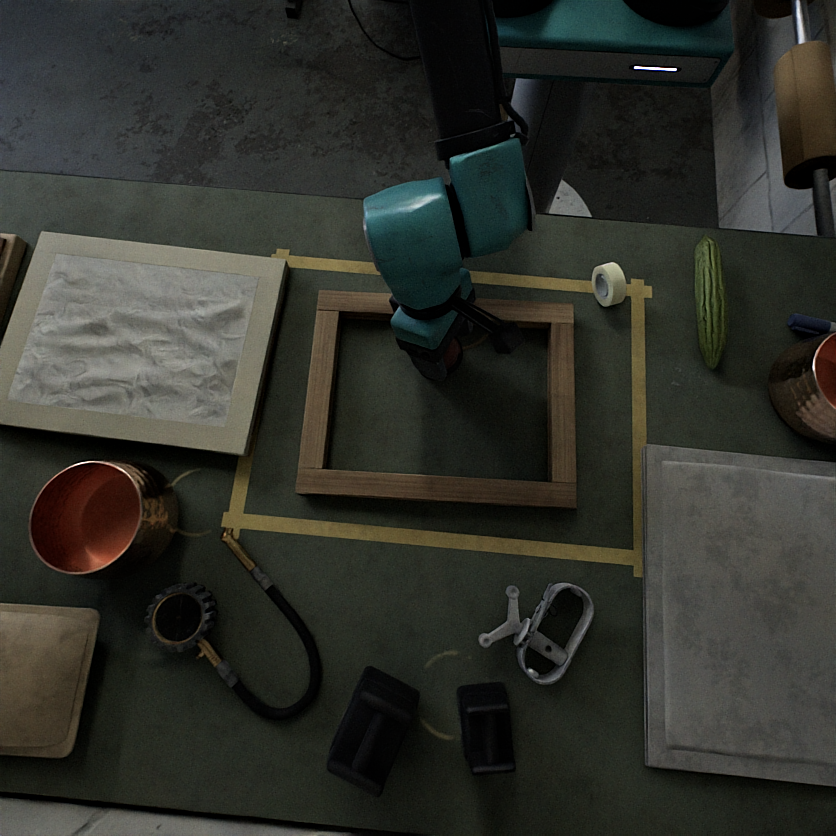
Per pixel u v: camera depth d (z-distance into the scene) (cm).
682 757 55.5
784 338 69.1
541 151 116.1
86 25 188.8
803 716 56.4
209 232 72.9
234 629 60.0
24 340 66.3
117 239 72.6
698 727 56.2
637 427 66.0
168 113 179.2
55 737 54.5
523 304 67.7
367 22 189.5
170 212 73.7
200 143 176.2
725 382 67.6
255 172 173.4
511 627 58.1
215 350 65.5
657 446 63.9
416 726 57.6
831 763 55.3
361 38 187.6
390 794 55.9
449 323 55.1
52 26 188.7
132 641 59.7
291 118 178.8
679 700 56.8
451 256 44.8
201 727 57.5
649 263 71.9
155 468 64.7
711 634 58.5
